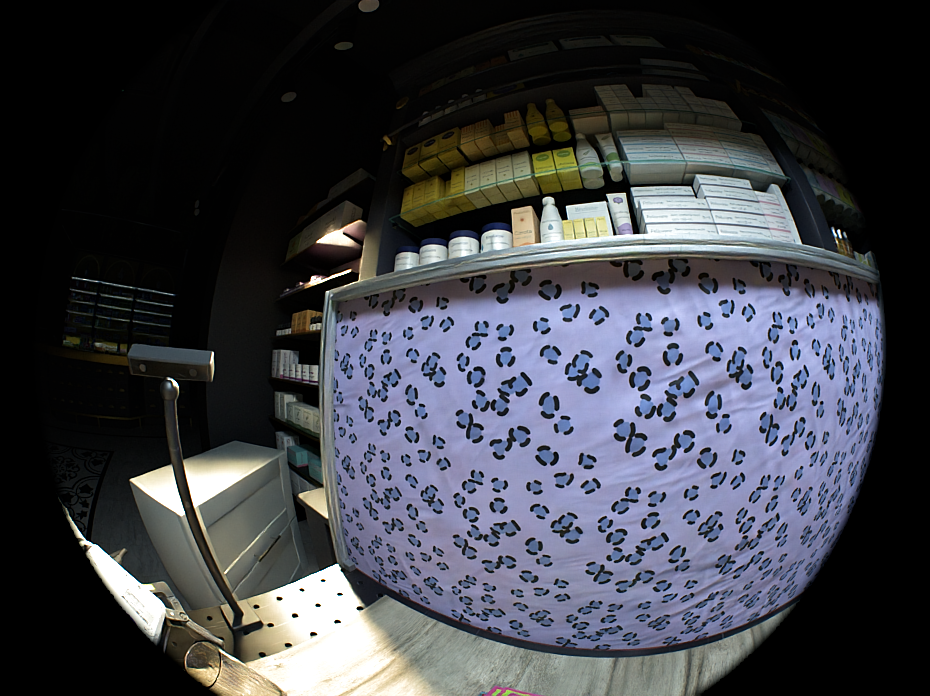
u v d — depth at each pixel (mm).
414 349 342
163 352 169
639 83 440
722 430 159
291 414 1231
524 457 260
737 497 132
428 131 886
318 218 1296
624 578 178
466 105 801
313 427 1102
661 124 471
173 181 2372
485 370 291
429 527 308
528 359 268
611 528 202
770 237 289
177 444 171
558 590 212
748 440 139
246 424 1282
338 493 406
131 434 1447
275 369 1377
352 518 387
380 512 354
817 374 84
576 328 247
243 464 788
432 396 322
